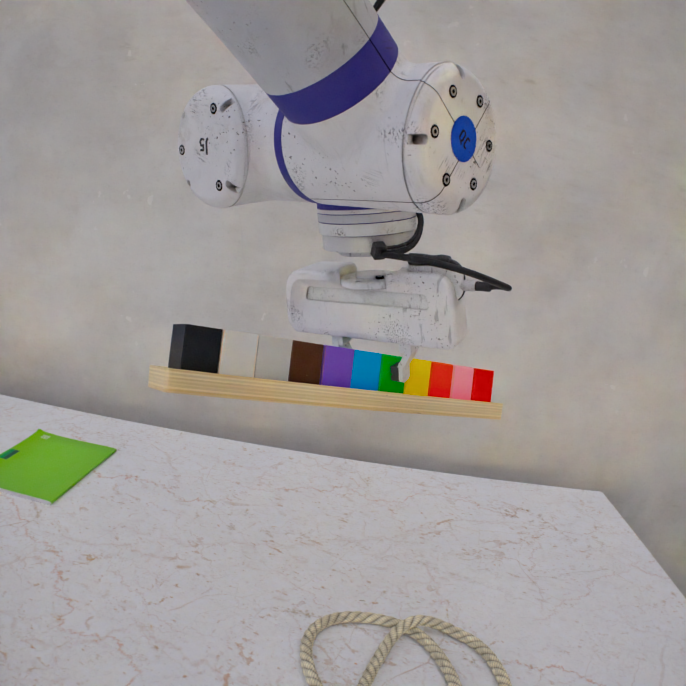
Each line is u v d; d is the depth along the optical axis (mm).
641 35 987
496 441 1159
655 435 1141
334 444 1175
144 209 1103
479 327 1117
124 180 1094
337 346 646
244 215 1097
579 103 1023
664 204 1051
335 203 419
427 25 1011
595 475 1163
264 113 406
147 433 993
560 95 1023
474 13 1001
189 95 1056
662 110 1014
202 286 1127
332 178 381
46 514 664
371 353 612
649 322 1097
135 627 499
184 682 441
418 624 546
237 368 526
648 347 1107
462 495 921
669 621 595
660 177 1041
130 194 1099
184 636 501
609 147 1036
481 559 722
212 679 451
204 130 431
